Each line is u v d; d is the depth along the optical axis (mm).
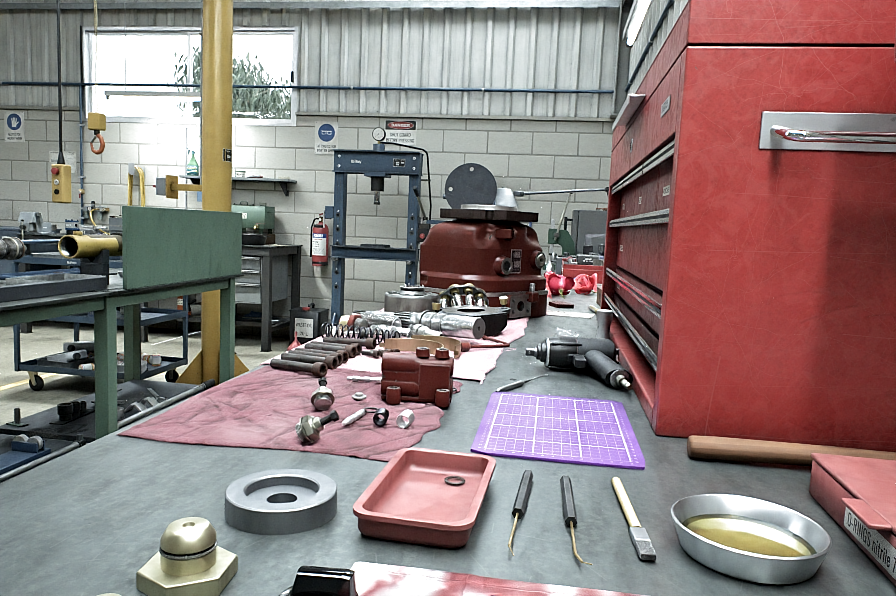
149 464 634
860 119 725
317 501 521
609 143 5881
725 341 772
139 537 490
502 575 460
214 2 3912
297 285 6358
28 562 449
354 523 529
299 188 6359
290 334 6047
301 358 1082
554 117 5902
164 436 706
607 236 1760
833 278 748
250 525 504
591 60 5838
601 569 474
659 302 865
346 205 5687
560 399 937
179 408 811
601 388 1029
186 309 4509
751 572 459
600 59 5803
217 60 3952
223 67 3973
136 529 502
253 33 6308
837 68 725
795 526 523
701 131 753
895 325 743
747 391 774
